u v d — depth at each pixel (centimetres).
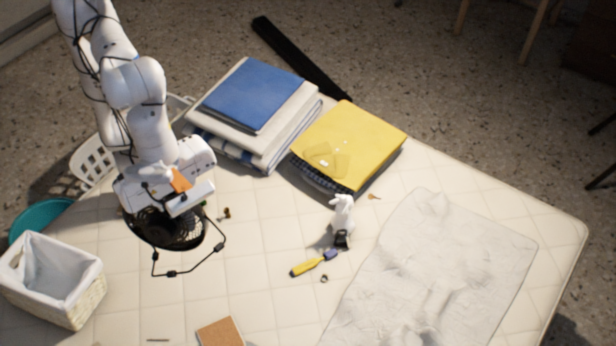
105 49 100.7
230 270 163.2
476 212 178.3
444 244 170.2
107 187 180.4
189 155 112.2
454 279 162.8
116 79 94.3
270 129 182.3
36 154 263.7
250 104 184.4
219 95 186.6
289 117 186.3
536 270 166.0
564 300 224.7
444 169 188.9
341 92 285.8
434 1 347.7
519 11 343.7
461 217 176.5
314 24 330.3
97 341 148.7
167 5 337.8
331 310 156.4
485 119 285.9
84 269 152.5
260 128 179.0
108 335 150.2
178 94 291.0
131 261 164.2
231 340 149.1
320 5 342.0
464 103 292.7
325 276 162.9
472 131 280.5
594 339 214.9
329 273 163.5
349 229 168.0
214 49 313.9
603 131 283.0
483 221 175.9
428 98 294.3
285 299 158.1
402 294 159.5
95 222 172.1
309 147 179.2
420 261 166.3
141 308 155.2
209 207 176.7
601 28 284.7
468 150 272.6
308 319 154.6
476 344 151.1
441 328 151.9
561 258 168.8
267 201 178.8
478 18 338.2
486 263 164.9
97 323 152.2
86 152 234.5
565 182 262.0
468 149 273.0
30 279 156.0
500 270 165.1
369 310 155.9
